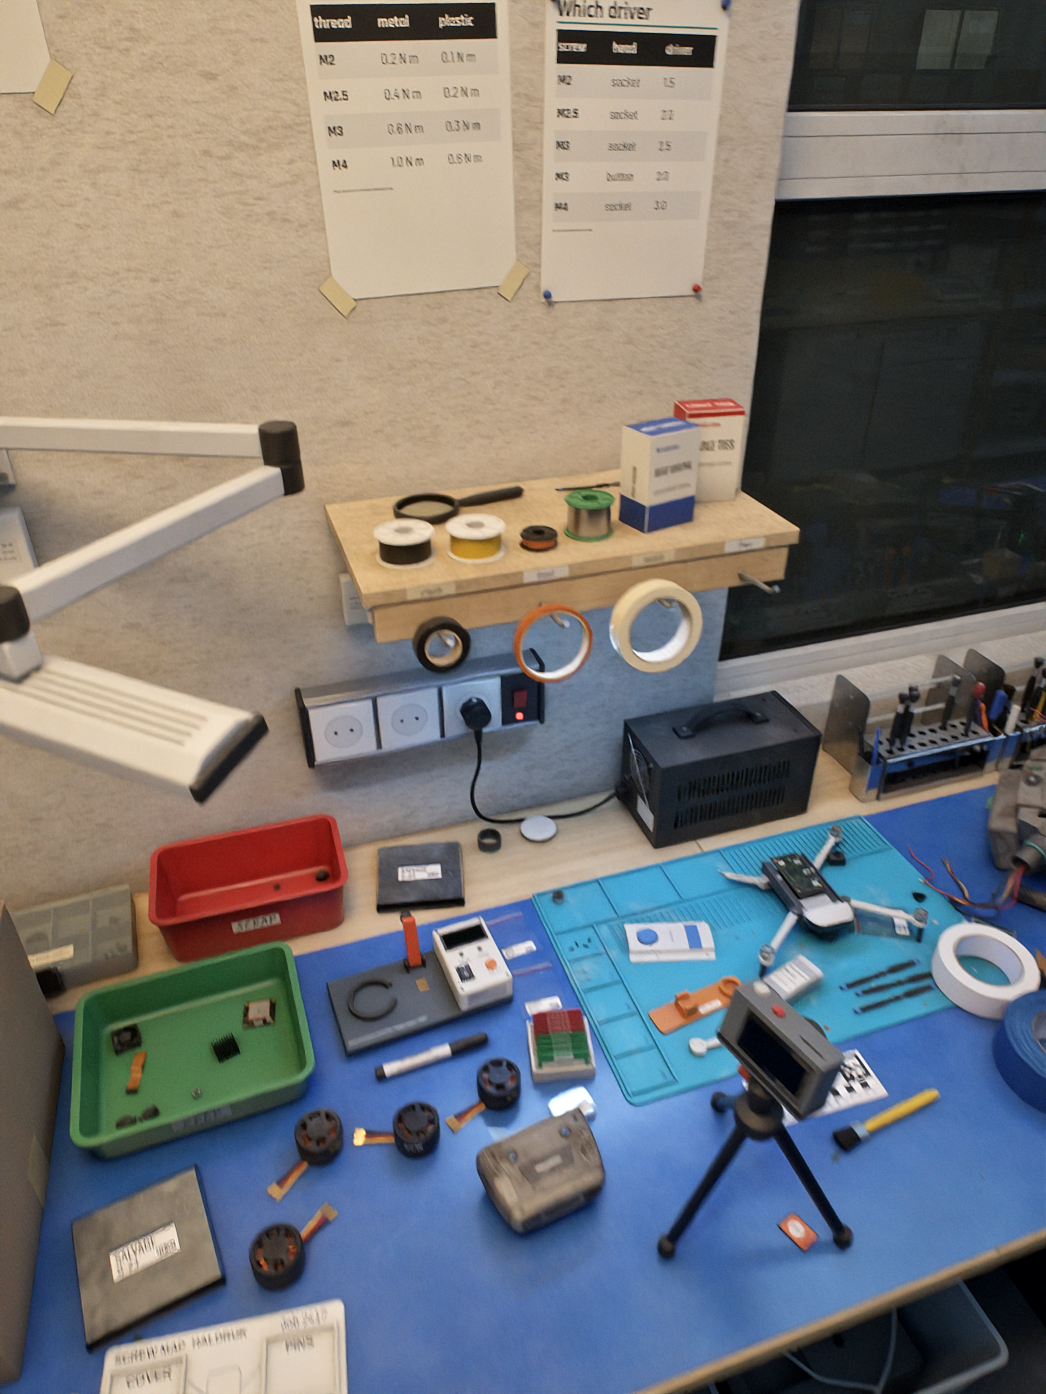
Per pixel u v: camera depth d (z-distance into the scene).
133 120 0.880
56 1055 1.063
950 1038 1.103
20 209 0.887
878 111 1.188
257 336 1.009
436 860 1.347
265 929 1.218
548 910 1.281
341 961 1.211
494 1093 1.010
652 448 0.985
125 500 1.051
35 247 0.906
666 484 1.019
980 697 1.588
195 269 0.958
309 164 0.943
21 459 0.996
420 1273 0.885
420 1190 0.953
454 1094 1.046
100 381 0.982
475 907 1.294
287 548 1.140
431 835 1.424
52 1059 1.046
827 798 1.492
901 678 1.631
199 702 0.637
